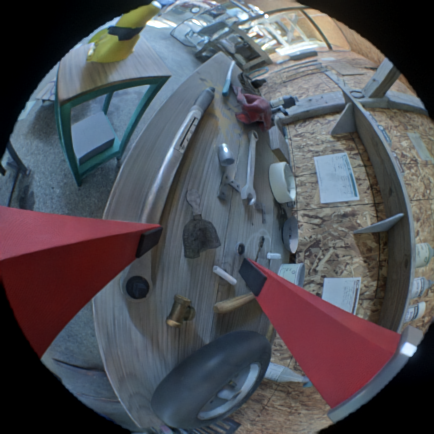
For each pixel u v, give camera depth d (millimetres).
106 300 121
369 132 309
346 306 370
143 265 152
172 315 172
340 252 471
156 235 72
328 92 618
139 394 84
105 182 738
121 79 177
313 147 671
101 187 717
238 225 329
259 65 1583
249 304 349
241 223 338
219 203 287
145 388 101
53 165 399
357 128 435
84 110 483
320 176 611
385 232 334
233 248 311
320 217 575
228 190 310
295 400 235
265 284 62
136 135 888
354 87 432
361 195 448
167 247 199
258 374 243
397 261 213
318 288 489
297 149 744
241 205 342
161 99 1017
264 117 360
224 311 241
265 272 67
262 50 1075
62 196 491
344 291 402
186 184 231
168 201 205
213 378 131
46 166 348
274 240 478
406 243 166
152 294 172
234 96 372
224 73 346
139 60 189
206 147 268
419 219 183
